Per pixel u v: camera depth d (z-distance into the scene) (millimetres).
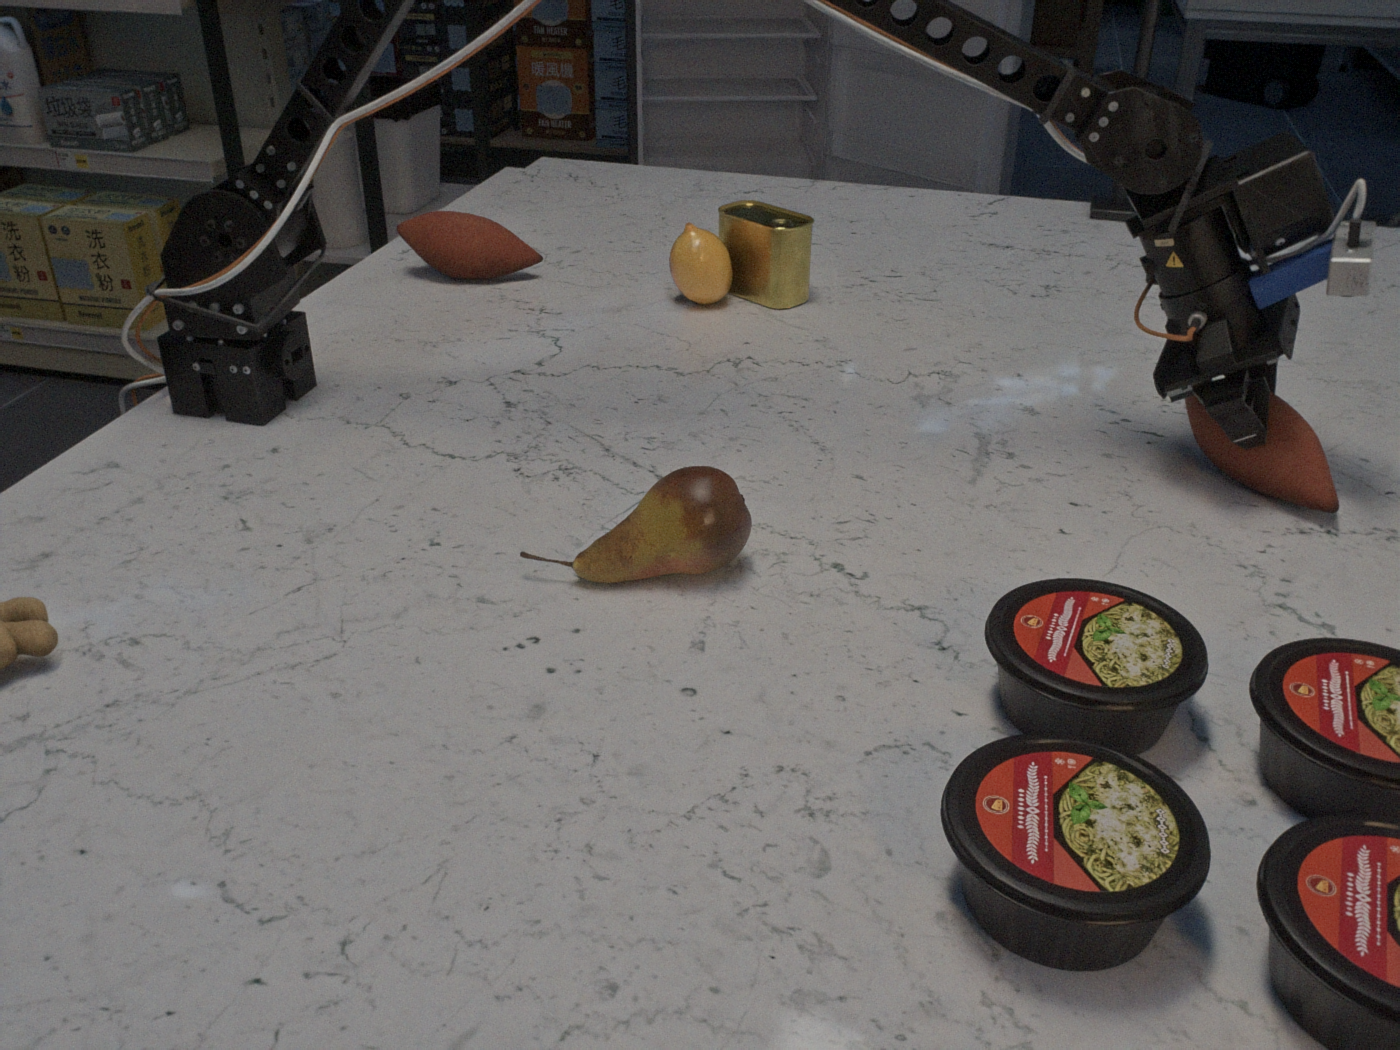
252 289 970
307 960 566
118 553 856
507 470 962
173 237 956
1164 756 687
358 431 1016
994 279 1332
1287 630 790
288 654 760
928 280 1328
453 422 1031
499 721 708
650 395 1079
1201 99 5424
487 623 789
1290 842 560
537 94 4186
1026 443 1007
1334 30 2807
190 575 834
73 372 2863
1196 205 860
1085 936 542
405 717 711
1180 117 833
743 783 667
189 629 781
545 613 799
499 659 758
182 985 553
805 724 708
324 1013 542
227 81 2510
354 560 851
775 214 1258
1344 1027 513
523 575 837
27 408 2735
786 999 550
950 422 1038
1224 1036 535
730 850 625
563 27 4063
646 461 976
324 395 1074
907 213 1529
